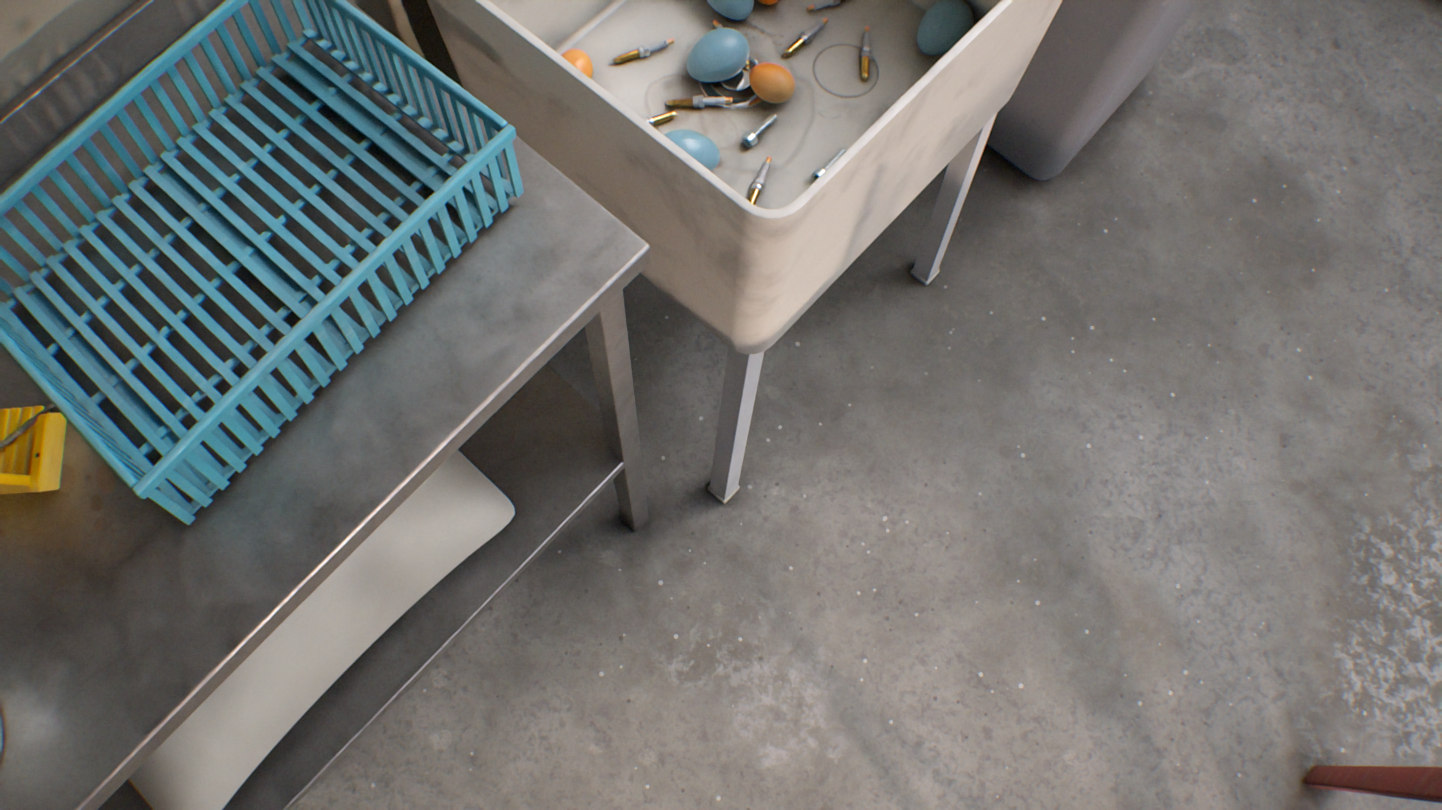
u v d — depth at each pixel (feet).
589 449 4.705
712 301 3.878
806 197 3.100
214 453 2.949
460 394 3.020
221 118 3.270
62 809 2.605
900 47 4.547
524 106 3.760
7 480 2.687
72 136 2.908
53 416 2.899
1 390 3.005
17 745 2.657
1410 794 4.295
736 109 4.420
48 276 3.136
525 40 3.299
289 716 4.156
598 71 4.478
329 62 3.412
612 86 4.452
